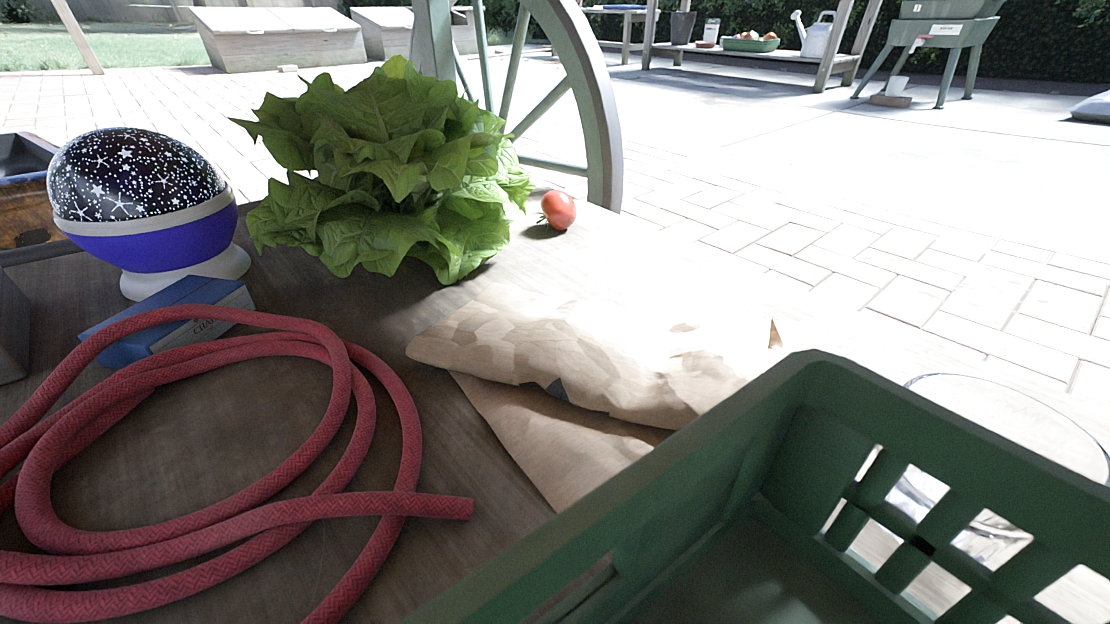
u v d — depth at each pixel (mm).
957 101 2935
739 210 1453
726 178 1708
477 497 262
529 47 6045
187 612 213
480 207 490
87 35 6770
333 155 398
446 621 102
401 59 520
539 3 618
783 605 206
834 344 377
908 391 162
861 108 2790
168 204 386
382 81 485
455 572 228
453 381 341
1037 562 147
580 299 432
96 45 5466
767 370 172
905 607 189
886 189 1620
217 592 220
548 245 524
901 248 1238
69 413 282
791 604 207
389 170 380
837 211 1451
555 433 289
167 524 235
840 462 188
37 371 350
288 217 384
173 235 394
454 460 283
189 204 398
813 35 3177
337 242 386
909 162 1881
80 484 269
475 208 490
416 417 298
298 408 318
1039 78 3548
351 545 239
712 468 163
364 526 248
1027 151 1989
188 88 3352
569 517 123
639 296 437
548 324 363
